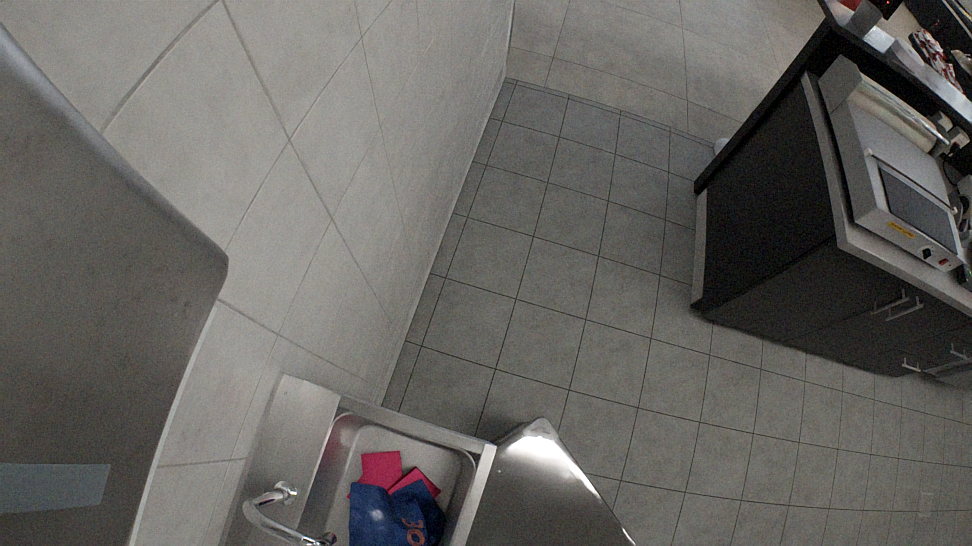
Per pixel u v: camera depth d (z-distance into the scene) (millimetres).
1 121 69
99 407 132
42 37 134
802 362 1550
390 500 668
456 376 1527
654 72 2233
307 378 702
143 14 197
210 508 440
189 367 262
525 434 1124
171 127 266
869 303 995
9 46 64
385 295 1093
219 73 295
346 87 530
